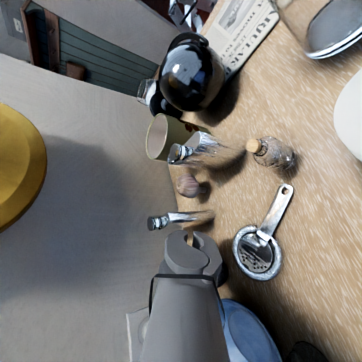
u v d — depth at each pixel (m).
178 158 0.258
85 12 1.364
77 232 0.313
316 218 0.195
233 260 0.298
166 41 1.739
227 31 0.335
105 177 0.406
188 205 0.425
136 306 0.305
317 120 0.201
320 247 0.188
